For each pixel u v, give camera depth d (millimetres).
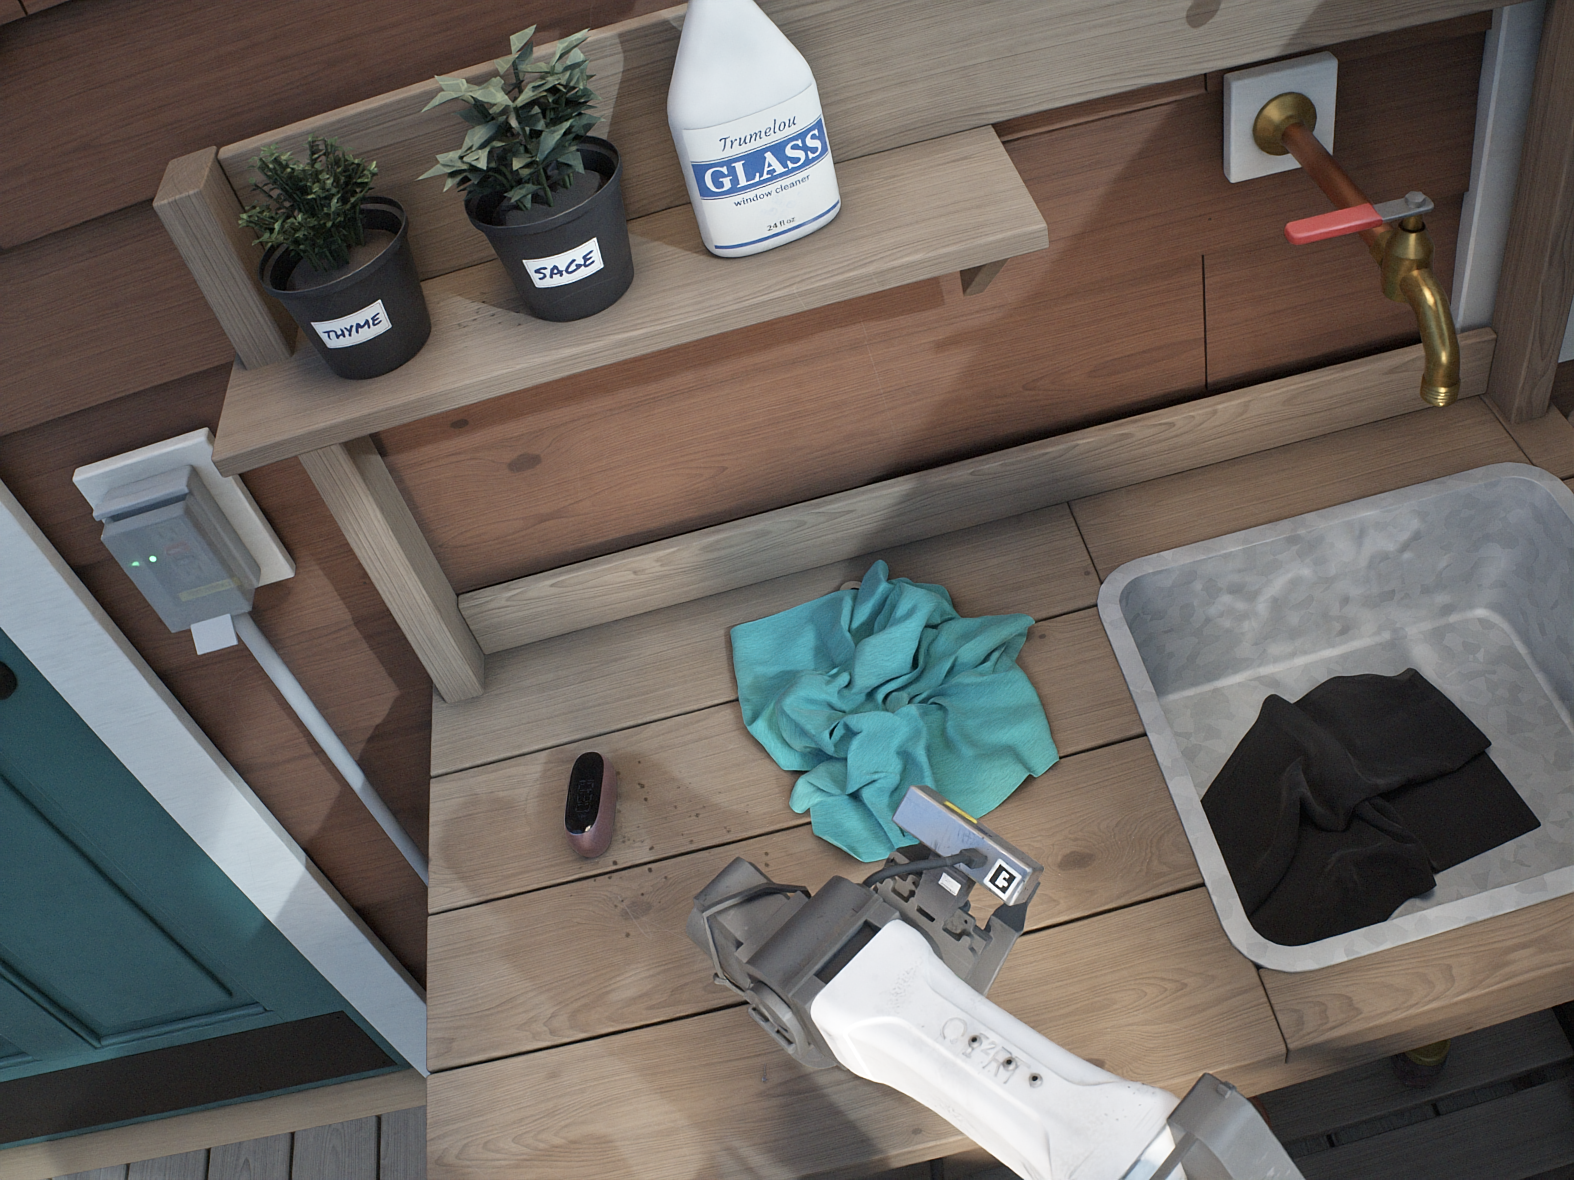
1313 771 1189
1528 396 1184
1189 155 1074
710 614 1260
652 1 918
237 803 1418
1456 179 1117
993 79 946
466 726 1232
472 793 1180
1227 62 960
